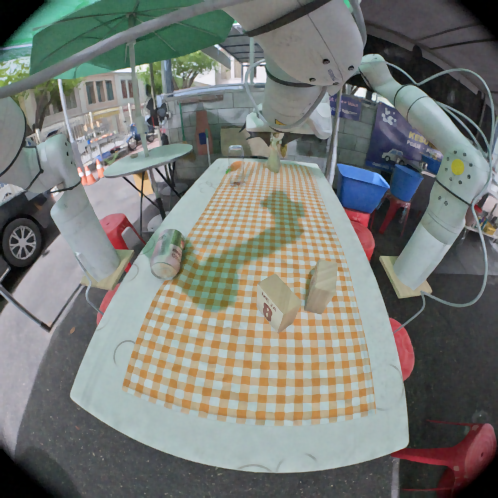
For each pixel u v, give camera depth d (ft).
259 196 2.108
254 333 0.957
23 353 1.821
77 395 0.523
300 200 2.059
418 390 1.960
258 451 0.491
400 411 0.522
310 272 1.279
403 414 0.502
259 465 0.435
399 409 0.532
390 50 3.043
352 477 1.080
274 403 0.672
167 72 5.304
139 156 4.272
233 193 2.169
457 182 0.572
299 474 1.309
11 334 1.975
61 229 0.779
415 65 3.038
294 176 2.630
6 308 2.463
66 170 0.639
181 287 1.156
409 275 1.057
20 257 3.549
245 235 1.579
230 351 0.877
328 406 0.635
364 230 3.261
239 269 1.301
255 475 1.342
